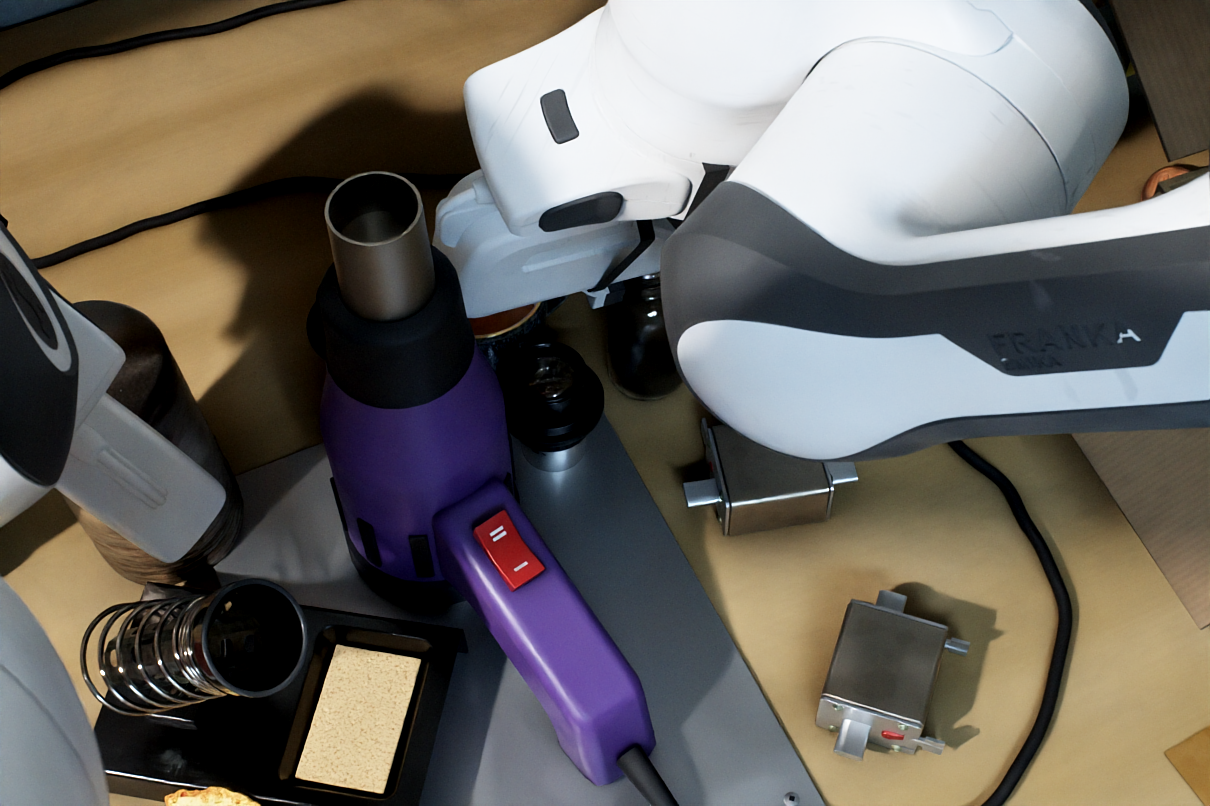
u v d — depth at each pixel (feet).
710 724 2.561
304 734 2.502
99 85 3.294
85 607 2.691
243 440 2.854
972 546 2.726
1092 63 1.836
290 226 3.100
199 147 3.205
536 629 2.415
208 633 2.148
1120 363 1.493
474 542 2.436
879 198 1.715
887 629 2.544
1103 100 1.853
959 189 1.745
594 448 2.826
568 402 2.644
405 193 2.147
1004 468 2.803
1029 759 2.517
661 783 2.449
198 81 3.296
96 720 2.588
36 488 1.575
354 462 2.386
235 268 3.050
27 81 3.303
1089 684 2.596
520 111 2.160
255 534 2.748
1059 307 1.490
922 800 2.502
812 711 2.579
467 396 2.344
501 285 2.417
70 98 3.277
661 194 2.146
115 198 3.141
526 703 2.584
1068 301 1.480
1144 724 2.560
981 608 2.667
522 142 2.148
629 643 2.635
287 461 2.821
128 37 3.363
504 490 2.471
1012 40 1.805
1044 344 1.528
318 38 3.353
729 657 2.620
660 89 2.001
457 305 2.230
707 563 2.717
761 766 2.525
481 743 2.551
